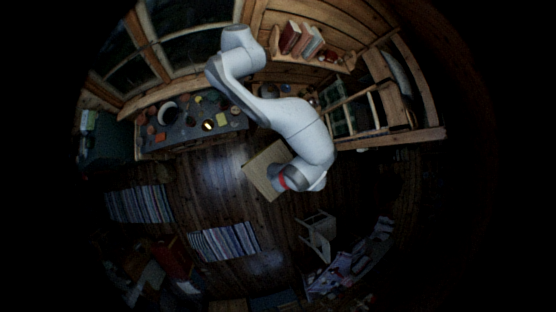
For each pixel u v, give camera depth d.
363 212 2.480
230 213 1.531
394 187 1.967
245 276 1.507
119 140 0.422
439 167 1.040
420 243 1.256
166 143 0.656
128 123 0.539
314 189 0.463
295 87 1.120
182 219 1.264
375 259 1.751
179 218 1.247
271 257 1.695
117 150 0.397
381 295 0.903
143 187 1.029
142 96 0.456
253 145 1.678
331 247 1.939
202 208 1.395
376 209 2.676
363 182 2.302
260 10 0.277
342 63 0.683
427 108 0.342
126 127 0.514
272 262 1.695
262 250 1.652
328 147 0.296
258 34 0.448
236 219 1.554
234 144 1.588
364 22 0.317
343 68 0.707
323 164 0.379
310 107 0.281
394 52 0.516
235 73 0.248
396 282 0.991
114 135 0.346
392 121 0.591
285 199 1.813
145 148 0.573
